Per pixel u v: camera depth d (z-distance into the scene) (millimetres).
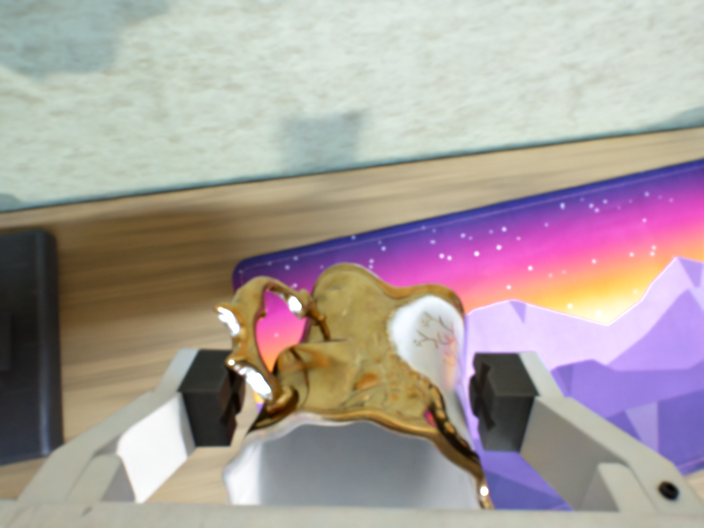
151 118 241
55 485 70
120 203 317
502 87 272
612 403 314
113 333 296
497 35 223
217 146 282
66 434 280
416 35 213
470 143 345
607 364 320
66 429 280
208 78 217
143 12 173
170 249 313
